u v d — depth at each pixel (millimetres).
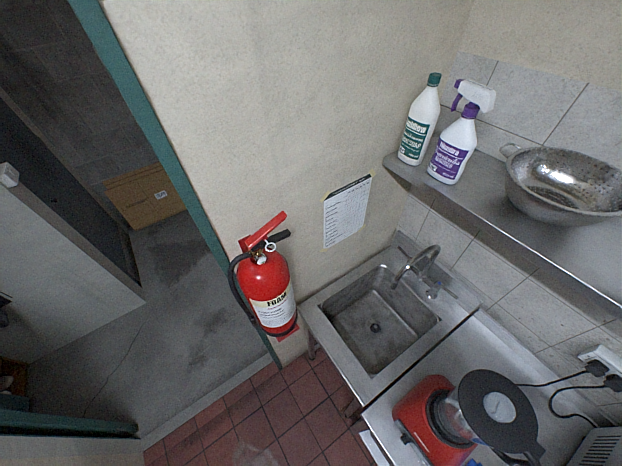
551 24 556
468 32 687
